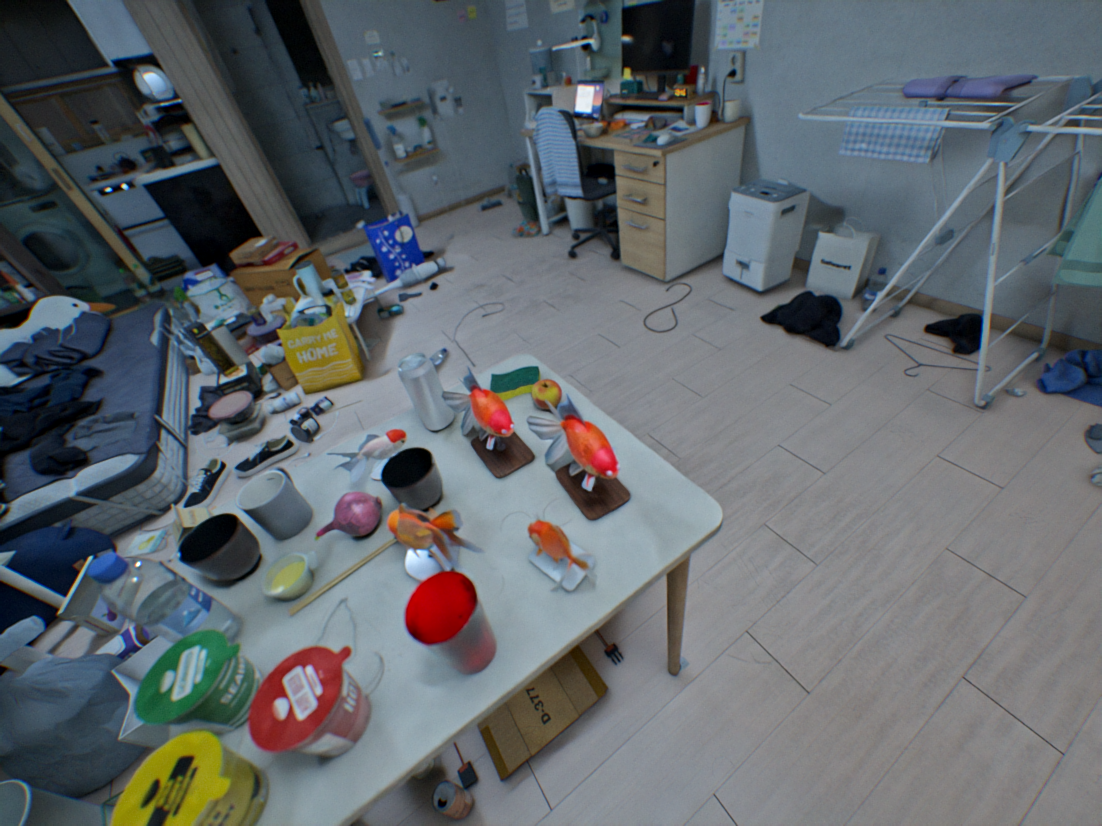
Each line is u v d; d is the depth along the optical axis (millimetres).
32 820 952
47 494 1704
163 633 571
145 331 2733
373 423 2142
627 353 2229
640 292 2656
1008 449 1491
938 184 1865
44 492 1710
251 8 4160
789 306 2174
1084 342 1720
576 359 2261
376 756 515
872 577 1262
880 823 909
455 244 3746
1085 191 1544
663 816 968
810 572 1299
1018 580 1197
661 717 1100
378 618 639
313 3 3207
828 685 1093
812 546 1355
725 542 1410
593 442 628
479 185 4502
